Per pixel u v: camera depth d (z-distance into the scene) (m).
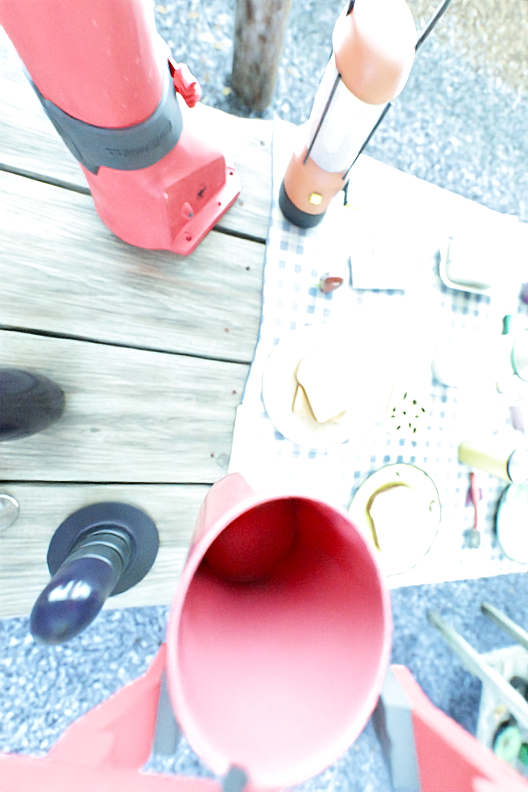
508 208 1.508
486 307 0.480
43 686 0.946
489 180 1.460
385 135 1.265
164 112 0.199
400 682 0.075
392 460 0.433
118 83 0.163
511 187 1.516
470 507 0.487
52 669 0.952
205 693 0.071
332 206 0.387
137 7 0.143
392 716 0.067
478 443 0.446
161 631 1.054
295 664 0.091
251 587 0.145
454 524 0.477
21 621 0.926
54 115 0.182
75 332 0.303
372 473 0.397
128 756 0.062
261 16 0.819
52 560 0.300
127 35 0.147
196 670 0.074
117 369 0.316
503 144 1.488
